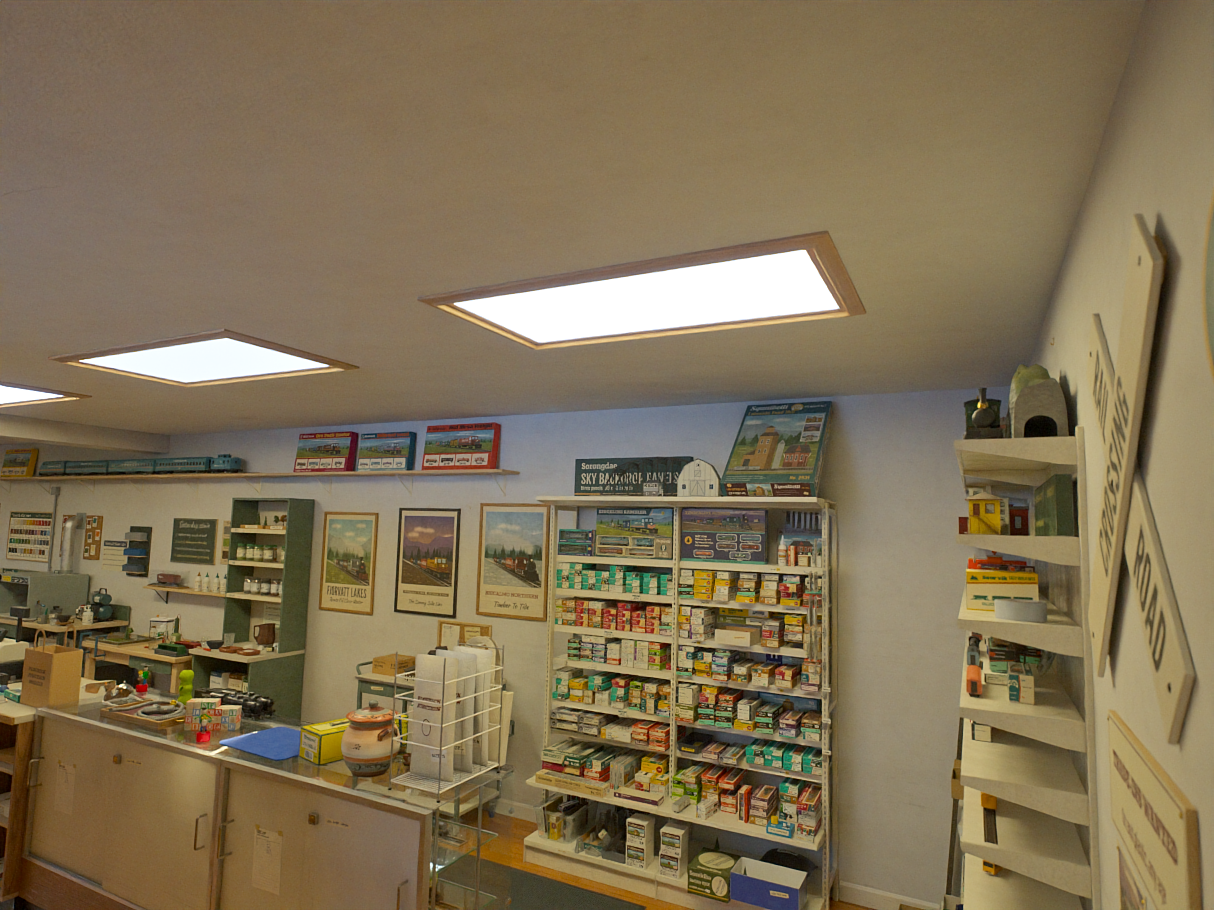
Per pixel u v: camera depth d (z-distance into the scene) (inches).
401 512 209.53
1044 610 67.87
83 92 51.12
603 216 69.07
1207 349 29.86
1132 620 46.47
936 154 56.23
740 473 143.57
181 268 86.80
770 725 143.42
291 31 44.13
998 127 52.31
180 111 53.18
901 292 88.21
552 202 66.39
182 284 92.77
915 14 41.23
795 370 131.93
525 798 182.02
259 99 51.38
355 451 219.71
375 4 41.63
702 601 154.14
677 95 49.53
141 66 47.98
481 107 51.60
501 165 59.83
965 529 113.05
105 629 269.12
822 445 143.21
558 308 98.10
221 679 217.33
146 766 117.95
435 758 97.81
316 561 224.49
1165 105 36.35
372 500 215.92
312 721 218.86
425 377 147.55
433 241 76.34
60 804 129.49
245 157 59.68
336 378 151.14
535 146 56.69
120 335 120.00
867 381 139.62
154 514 265.91
